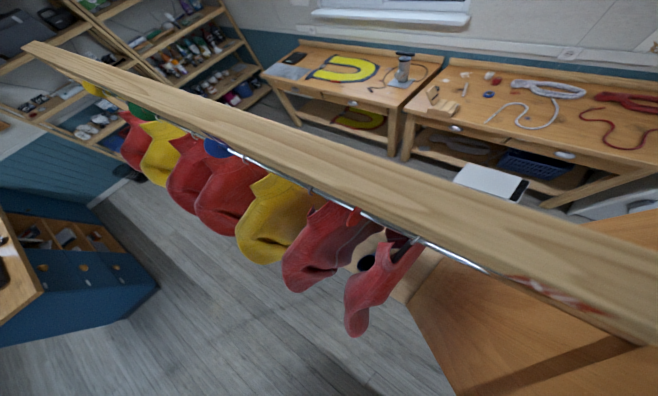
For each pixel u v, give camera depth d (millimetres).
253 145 254
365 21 1714
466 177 1628
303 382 1584
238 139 265
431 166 2237
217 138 288
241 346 1779
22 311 1378
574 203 1782
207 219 752
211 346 1824
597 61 1237
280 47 2493
